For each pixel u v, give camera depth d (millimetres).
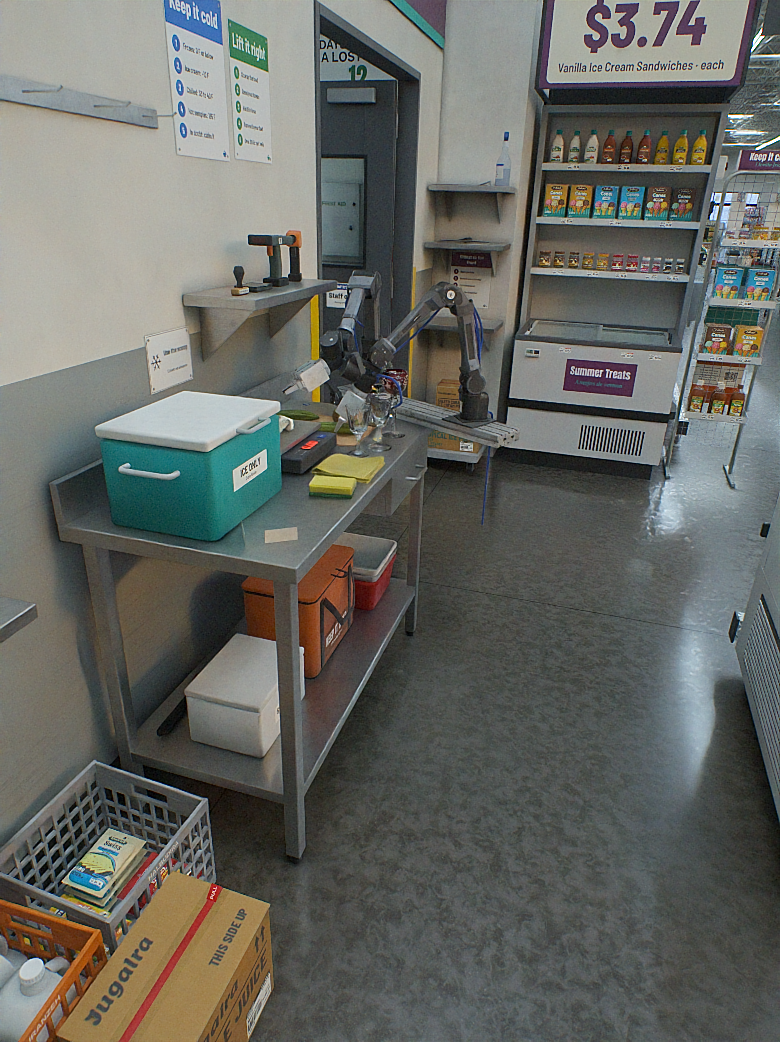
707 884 1764
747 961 1584
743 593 3139
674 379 4118
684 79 3602
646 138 4137
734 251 20820
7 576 1435
